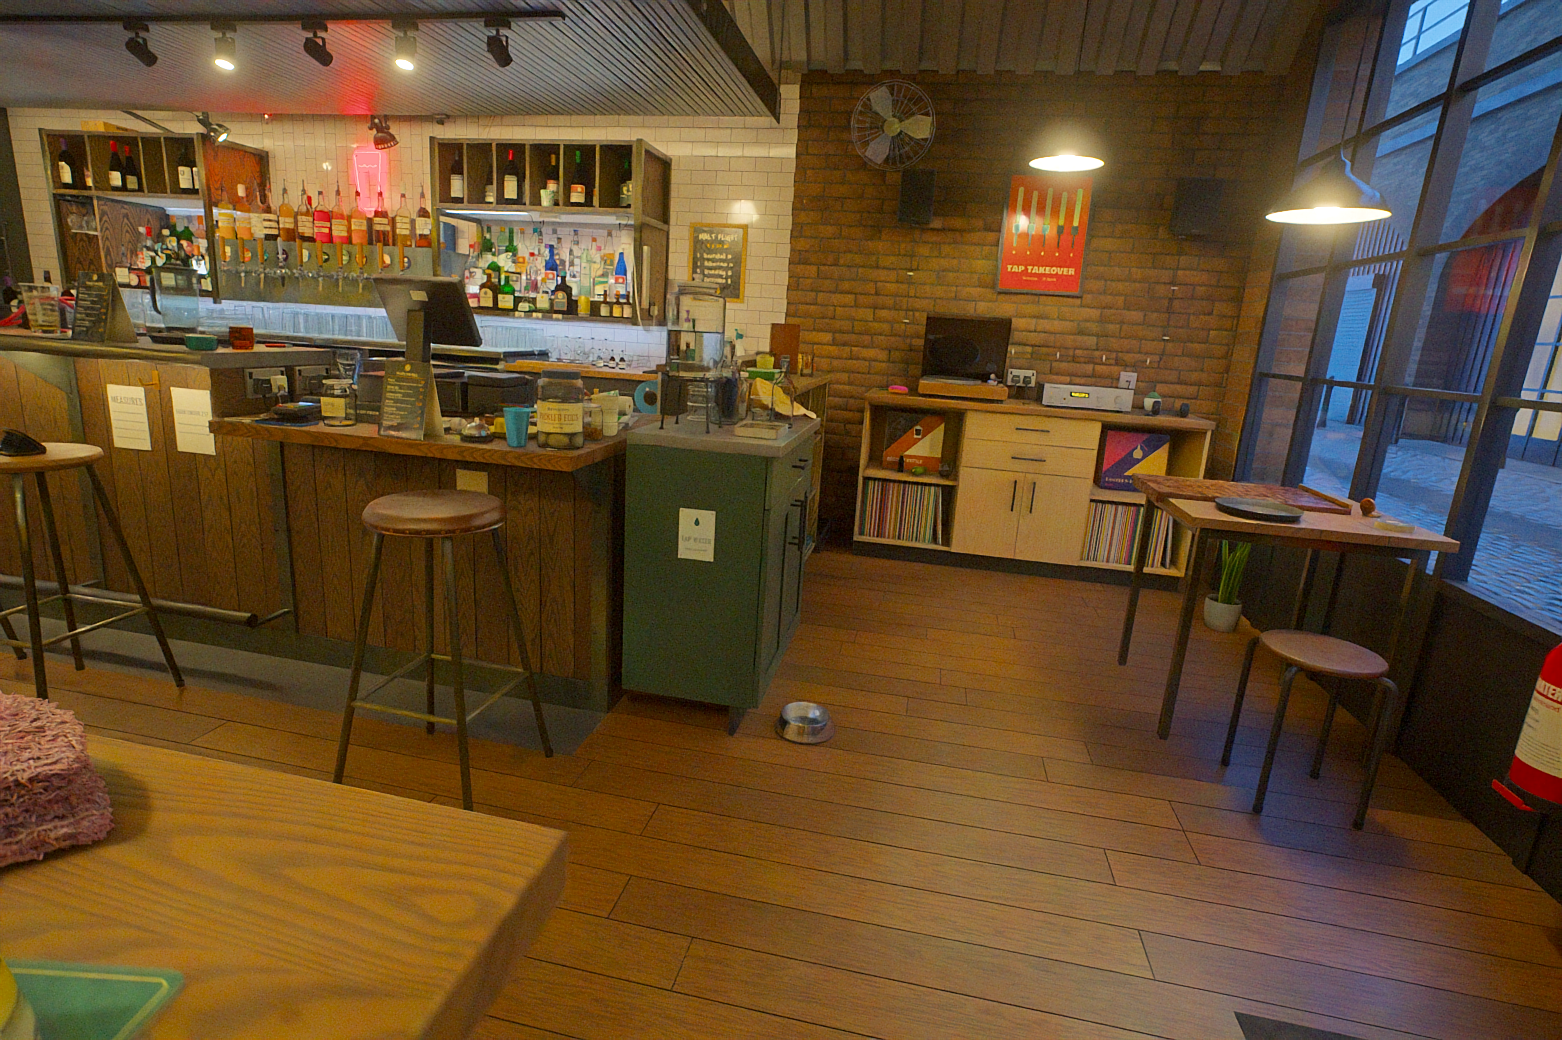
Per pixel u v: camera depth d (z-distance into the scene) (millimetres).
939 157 4232
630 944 1533
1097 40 3894
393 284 2676
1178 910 1720
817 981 1474
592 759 2174
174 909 278
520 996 1398
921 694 2700
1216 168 3971
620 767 2145
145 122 5093
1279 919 1711
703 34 2800
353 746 2153
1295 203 2205
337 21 2833
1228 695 2831
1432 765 2297
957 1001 1447
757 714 2491
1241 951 1612
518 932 298
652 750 2241
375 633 2553
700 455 2182
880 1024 1389
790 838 1890
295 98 4049
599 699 2424
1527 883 1890
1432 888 1847
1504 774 2029
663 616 2310
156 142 4754
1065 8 3795
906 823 1976
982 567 4198
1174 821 2048
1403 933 1694
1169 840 1967
